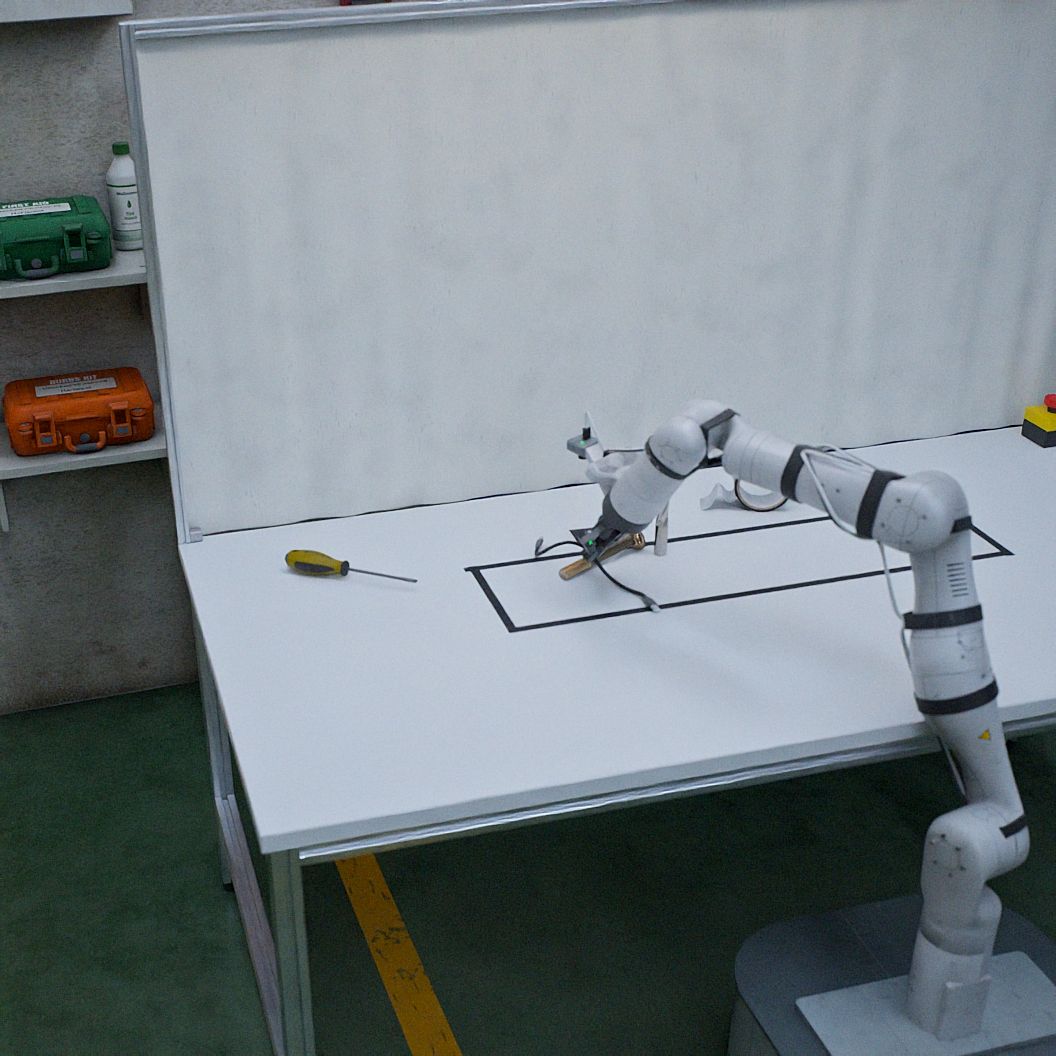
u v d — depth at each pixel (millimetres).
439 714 1920
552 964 2516
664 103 2252
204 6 2691
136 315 2924
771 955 2089
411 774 1805
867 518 1764
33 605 3159
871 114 2344
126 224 2735
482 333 2360
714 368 2490
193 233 2175
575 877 2713
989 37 2323
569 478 2529
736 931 2573
